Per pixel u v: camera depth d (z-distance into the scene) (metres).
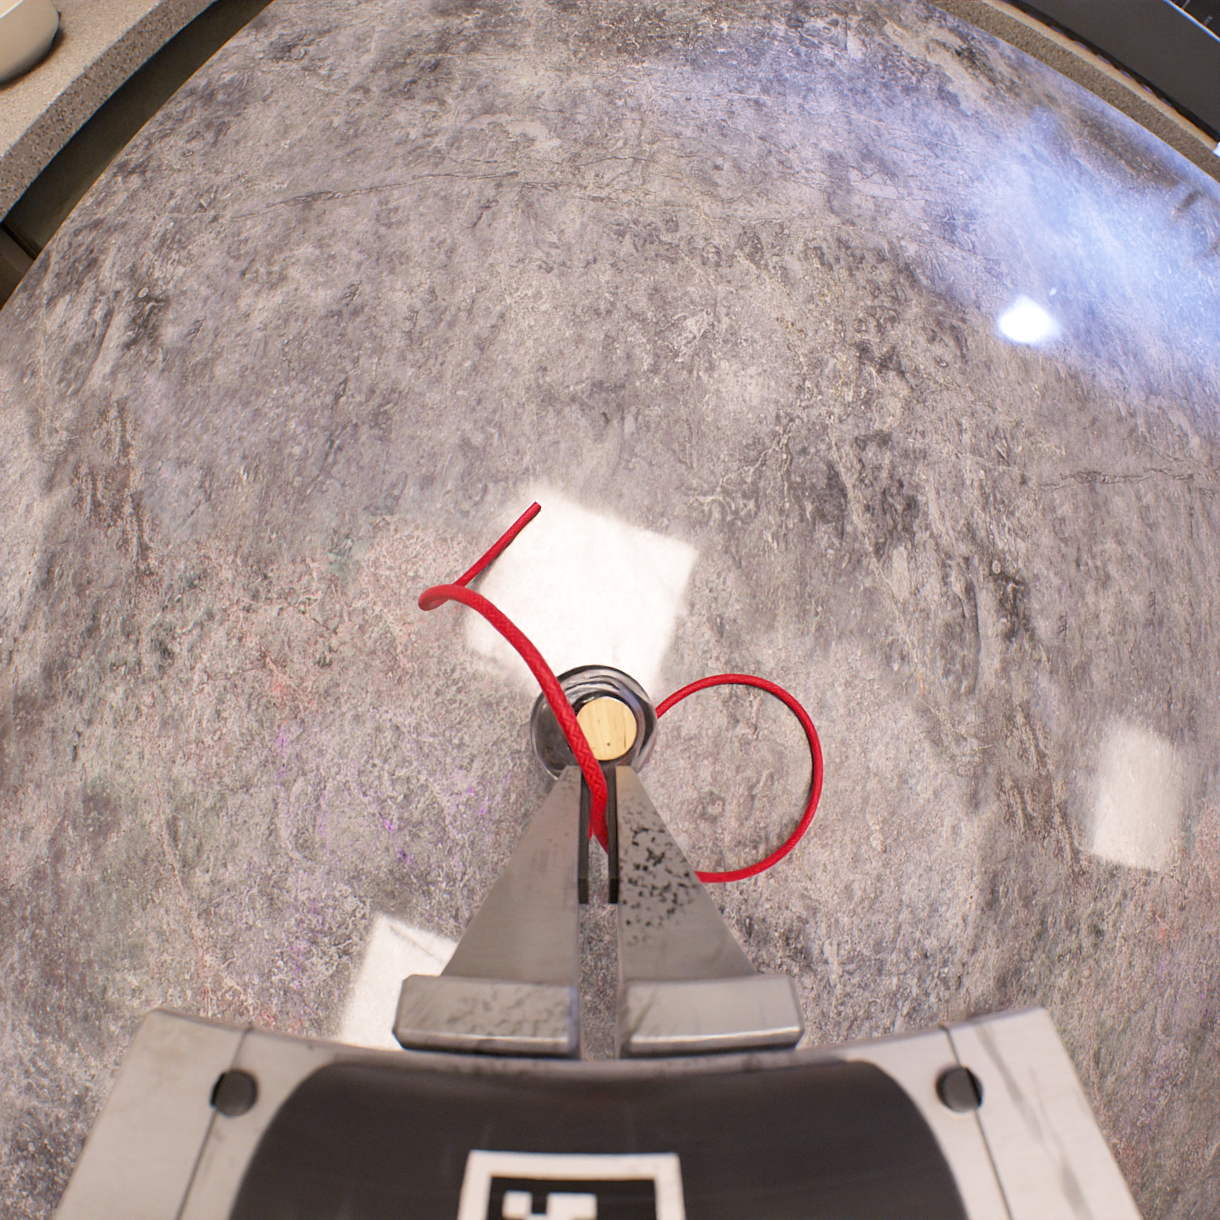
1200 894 0.260
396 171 0.290
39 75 0.292
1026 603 0.279
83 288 0.257
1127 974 0.247
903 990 0.235
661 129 0.316
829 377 0.289
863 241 0.314
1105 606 0.285
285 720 0.231
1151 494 0.307
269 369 0.259
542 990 0.083
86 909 0.202
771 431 0.279
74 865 0.206
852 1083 0.051
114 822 0.212
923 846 0.249
